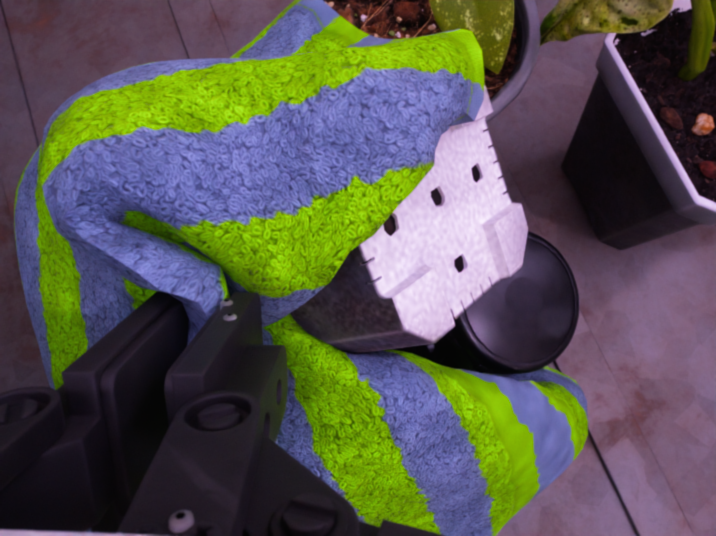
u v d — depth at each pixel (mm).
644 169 209
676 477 250
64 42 316
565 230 281
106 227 102
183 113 107
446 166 144
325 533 61
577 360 261
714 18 187
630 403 258
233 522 56
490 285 154
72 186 97
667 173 191
